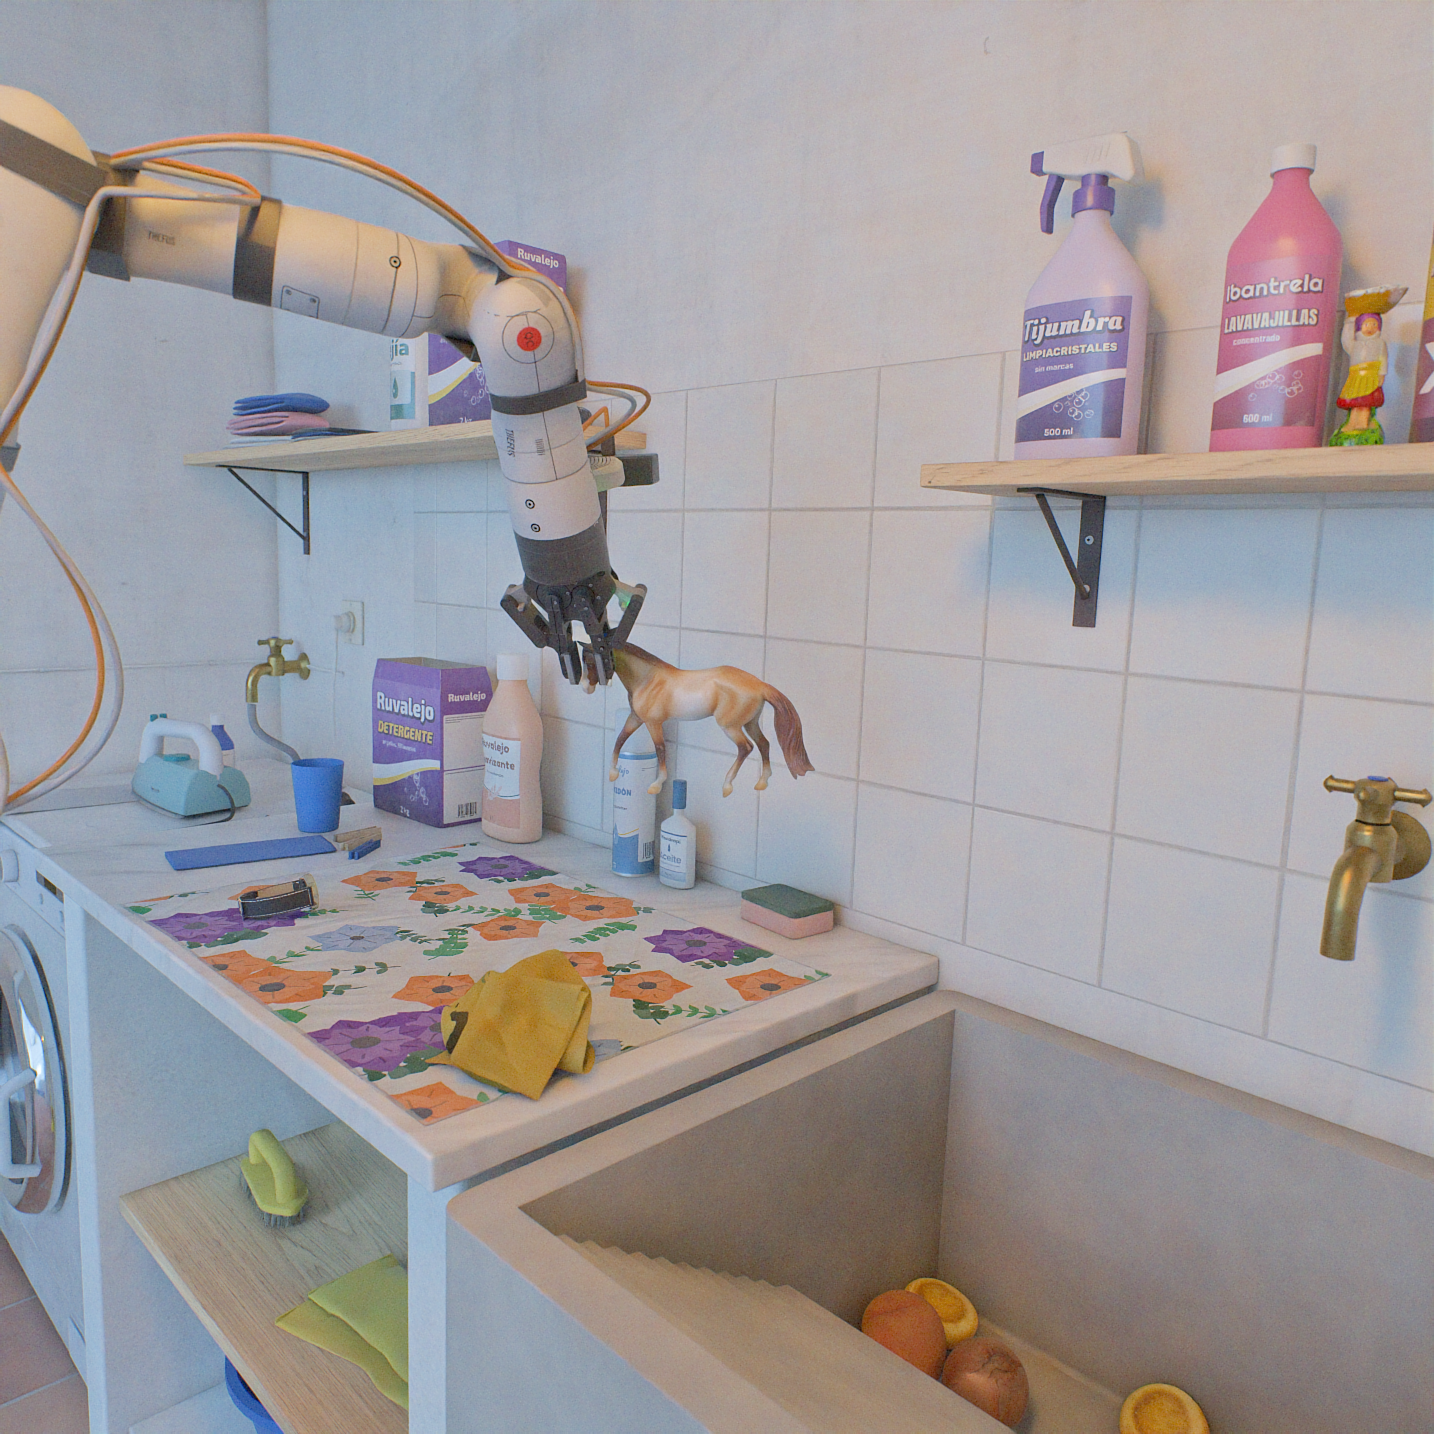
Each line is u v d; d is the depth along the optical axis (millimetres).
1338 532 884
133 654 2128
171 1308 1602
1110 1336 1034
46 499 1996
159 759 1875
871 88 1170
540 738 1581
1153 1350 1004
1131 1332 1018
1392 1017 882
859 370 1207
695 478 1400
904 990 1148
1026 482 913
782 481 1297
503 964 1121
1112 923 1045
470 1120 815
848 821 1264
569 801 1640
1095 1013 1066
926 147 1128
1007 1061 1091
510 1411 712
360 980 1068
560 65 1532
